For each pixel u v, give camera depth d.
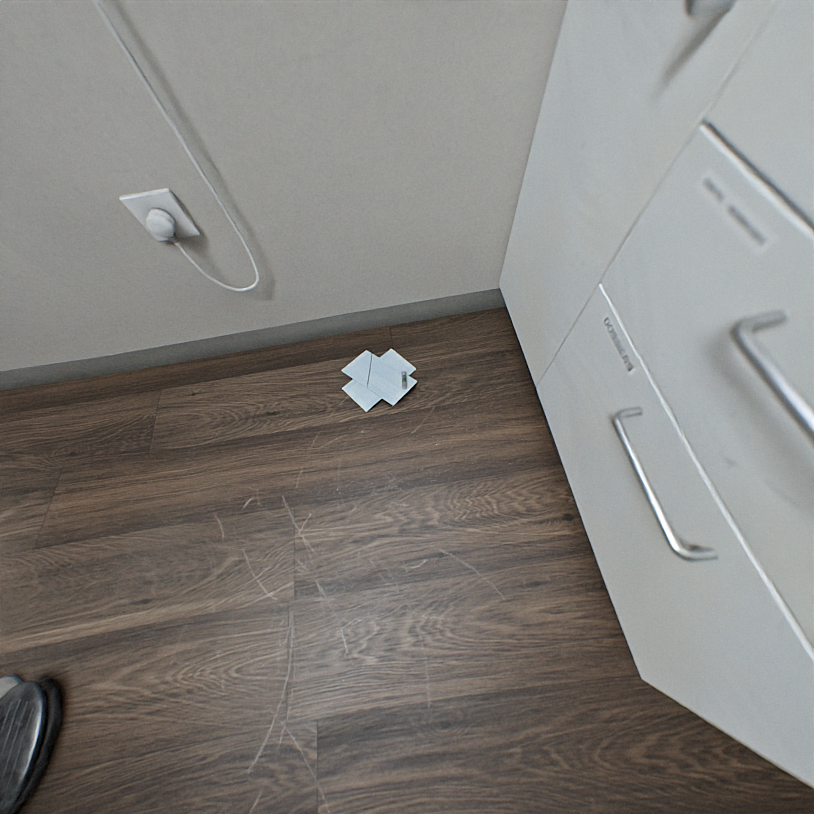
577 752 0.560
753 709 0.337
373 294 0.848
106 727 0.633
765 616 0.304
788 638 0.290
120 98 0.460
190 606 0.702
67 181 0.538
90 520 0.801
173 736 0.617
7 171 0.521
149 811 0.582
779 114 0.237
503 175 0.618
